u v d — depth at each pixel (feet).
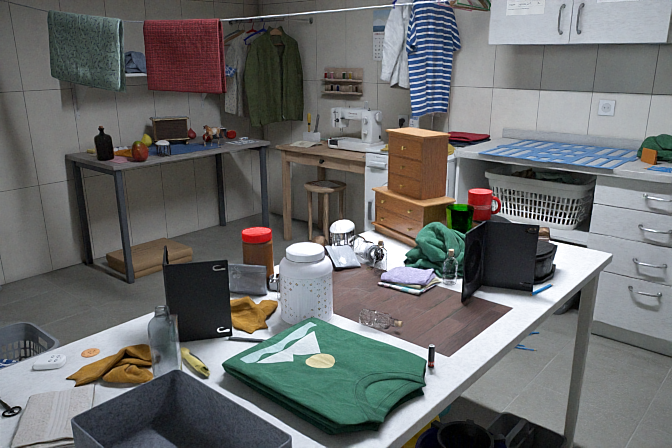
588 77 10.557
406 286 5.191
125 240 11.804
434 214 6.139
